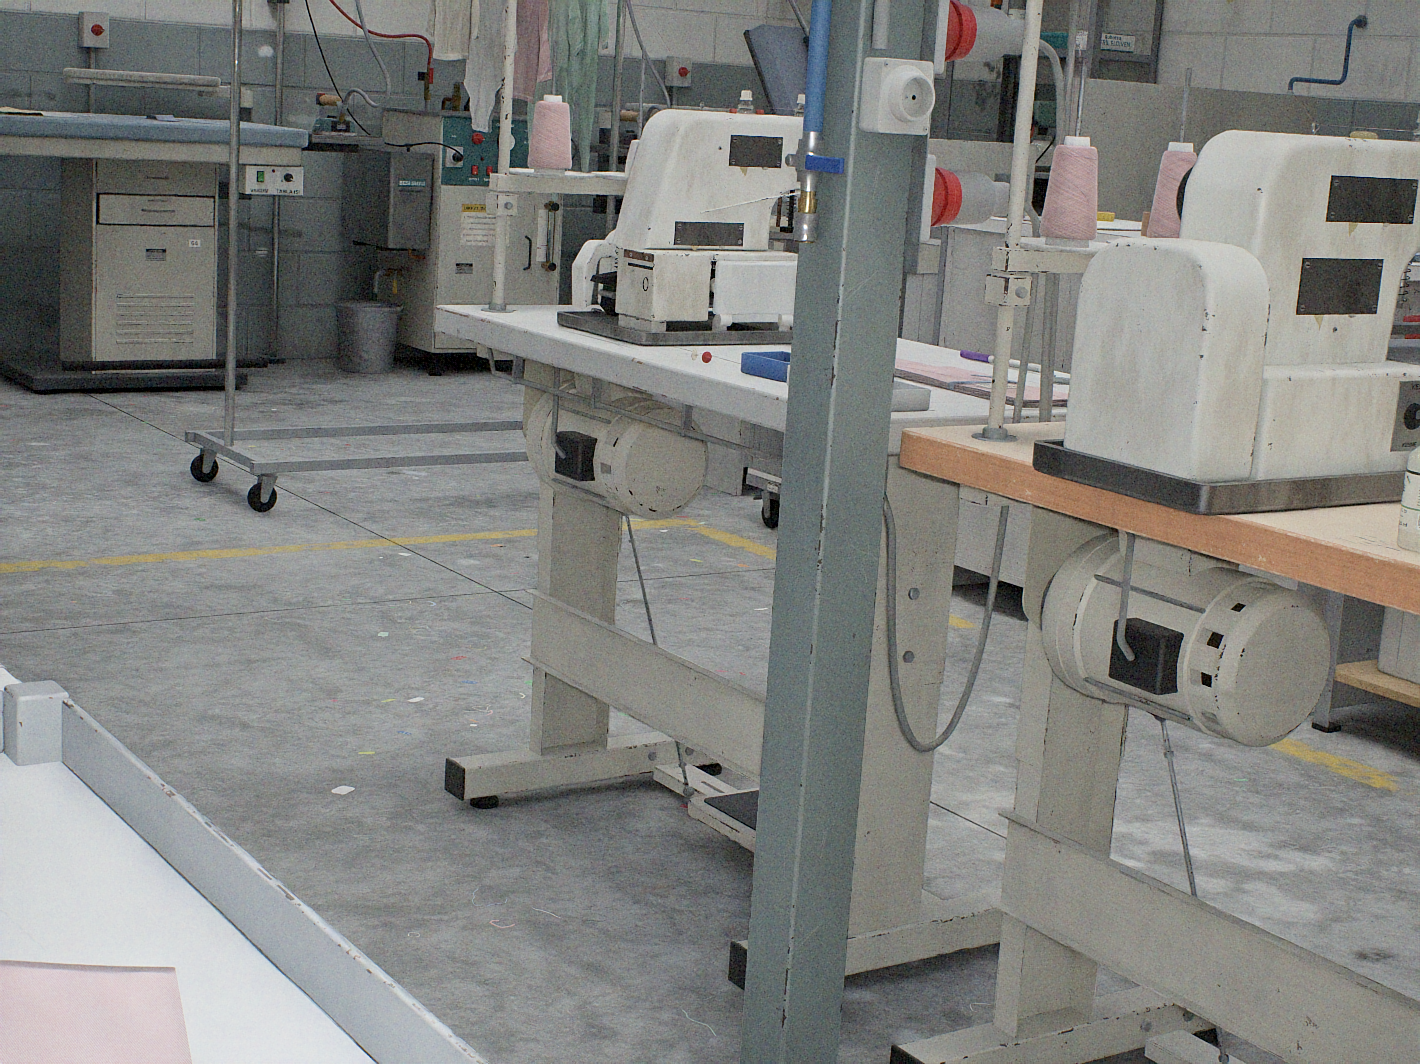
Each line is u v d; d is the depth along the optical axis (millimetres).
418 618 4366
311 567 4746
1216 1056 2484
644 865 3067
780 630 2271
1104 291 1947
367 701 3771
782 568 2261
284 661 3988
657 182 2839
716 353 2778
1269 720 2051
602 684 3115
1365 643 4154
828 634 2232
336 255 8073
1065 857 2311
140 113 7554
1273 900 3093
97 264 6888
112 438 6163
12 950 710
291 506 5384
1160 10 7678
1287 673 2051
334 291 8098
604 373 2737
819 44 2110
